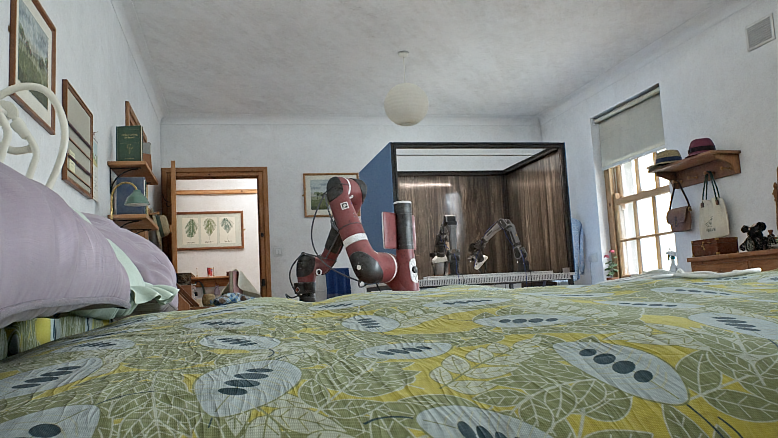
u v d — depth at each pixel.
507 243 6.253
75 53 2.979
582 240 6.625
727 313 0.473
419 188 6.164
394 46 5.165
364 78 5.885
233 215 8.016
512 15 4.692
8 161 2.032
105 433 0.275
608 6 4.617
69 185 2.811
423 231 6.125
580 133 6.683
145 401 0.304
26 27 2.223
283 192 6.833
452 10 4.558
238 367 0.360
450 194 6.224
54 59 2.550
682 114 5.162
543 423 0.300
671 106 5.288
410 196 6.135
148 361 0.396
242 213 8.031
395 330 0.469
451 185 6.237
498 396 0.320
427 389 0.324
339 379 0.332
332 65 5.513
